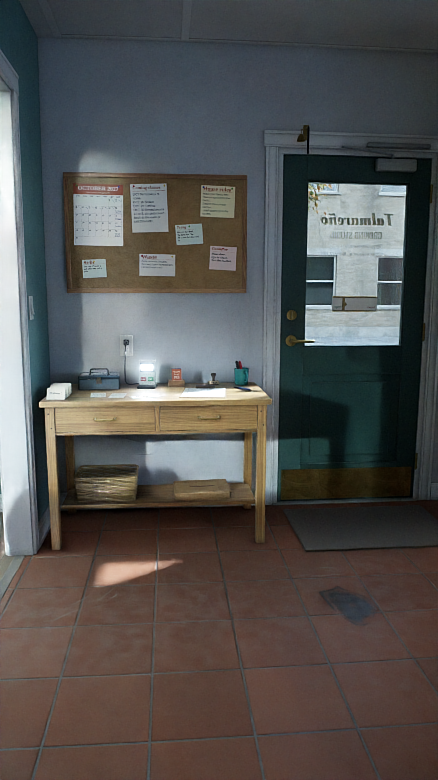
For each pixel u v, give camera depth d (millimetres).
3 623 2186
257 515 2896
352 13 2705
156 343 3267
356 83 3129
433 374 3421
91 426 2754
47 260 3144
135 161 3099
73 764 1517
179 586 2481
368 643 2066
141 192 3116
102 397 2815
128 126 3067
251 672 1906
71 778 1471
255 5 2637
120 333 3241
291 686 1836
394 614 2257
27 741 1596
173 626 2176
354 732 1635
